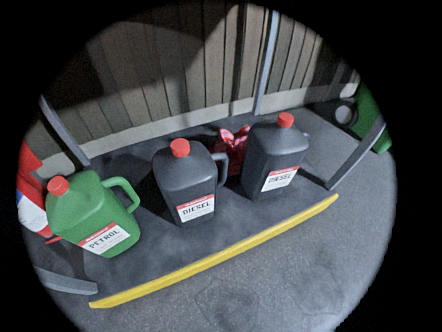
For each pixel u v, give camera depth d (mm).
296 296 553
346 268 592
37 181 576
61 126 553
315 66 979
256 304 547
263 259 634
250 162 509
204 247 521
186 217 469
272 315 524
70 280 353
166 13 521
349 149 974
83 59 526
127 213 482
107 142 870
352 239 657
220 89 887
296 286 572
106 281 464
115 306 545
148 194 637
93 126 755
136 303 553
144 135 936
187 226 531
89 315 520
